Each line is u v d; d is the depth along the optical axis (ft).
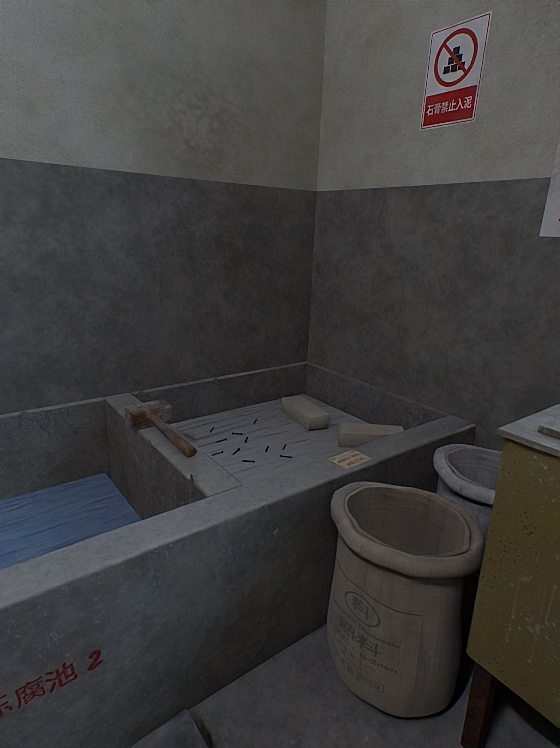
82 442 5.333
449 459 4.558
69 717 2.906
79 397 5.279
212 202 5.630
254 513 3.404
